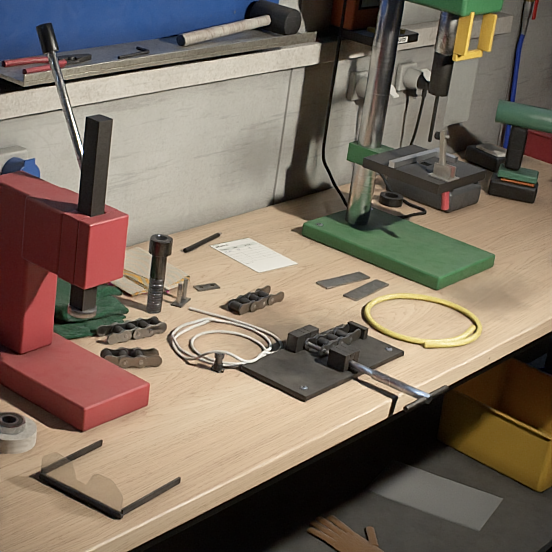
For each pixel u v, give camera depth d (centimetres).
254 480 200.6
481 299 270.6
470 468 348.4
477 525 323.1
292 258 277.3
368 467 342.3
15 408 206.0
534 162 364.0
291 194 310.2
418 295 265.6
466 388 363.5
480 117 367.2
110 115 255.5
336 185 306.3
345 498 327.2
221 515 313.1
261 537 306.9
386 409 225.4
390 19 275.2
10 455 193.4
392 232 290.2
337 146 318.2
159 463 197.2
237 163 290.8
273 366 228.9
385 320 255.0
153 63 240.3
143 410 211.1
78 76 227.0
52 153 247.0
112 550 178.7
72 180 253.4
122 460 196.6
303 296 260.2
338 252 283.7
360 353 238.0
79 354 216.5
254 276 266.0
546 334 277.7
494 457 347.9
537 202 332.6
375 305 260.9
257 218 295.8
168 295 252.3
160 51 247.6
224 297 254.9
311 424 214.2
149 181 270.6
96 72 230.0
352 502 325.9
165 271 242.0
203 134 278.7
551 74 392.2
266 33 272.5
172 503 187.9
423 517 323.7
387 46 277.3
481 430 349.0
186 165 277.8
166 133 269.7
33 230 203.9
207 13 265.2
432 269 273.6
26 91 231.3
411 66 328.6
